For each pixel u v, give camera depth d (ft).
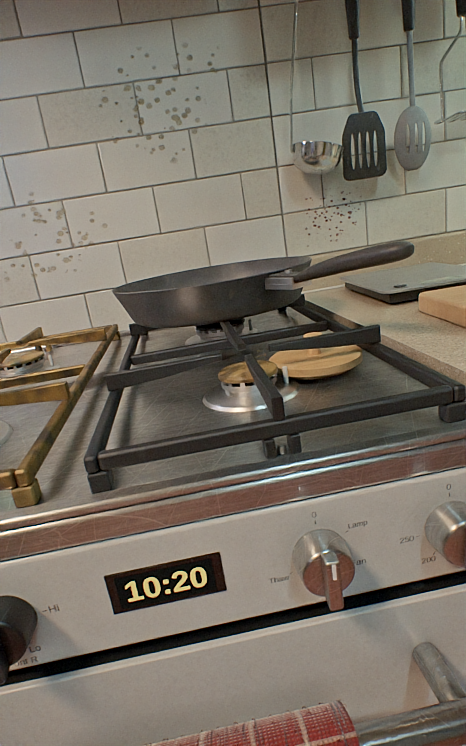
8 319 2.733
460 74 2.653
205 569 0.986
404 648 1.083
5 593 0.949
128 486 1.009
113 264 2.717
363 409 1.017
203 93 2.528
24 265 2.662
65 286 2.719
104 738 1.052
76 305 2.757
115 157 2.563
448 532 0.954
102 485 0.994
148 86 2.485
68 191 2.583
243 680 1.053
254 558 0.997
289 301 1.981
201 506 0.947
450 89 2.671
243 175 2.665
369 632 1.057
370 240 2.854
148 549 0.960
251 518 0.968
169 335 2.517
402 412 1.033
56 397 1.376
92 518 0.927
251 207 2.719
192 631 1.069
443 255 2.860
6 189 2.544
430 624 1.072
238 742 0.892
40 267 2.674
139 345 2.390
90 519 0.927
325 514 0.987
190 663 1.022
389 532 1.019
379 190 2.778
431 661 1.037
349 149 2.571
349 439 1.058
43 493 1.038
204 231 2.732
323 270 1.547
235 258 2.789
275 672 1.057
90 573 0.960
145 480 1.023
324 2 2.475
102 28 2.395
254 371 1.188
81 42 2.397
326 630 1.041
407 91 2.645
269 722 0.934
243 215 2.727
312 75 2.571
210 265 2.789
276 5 2.459
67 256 2.675
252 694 1.068
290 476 0.955
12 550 0.925
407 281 2.196
